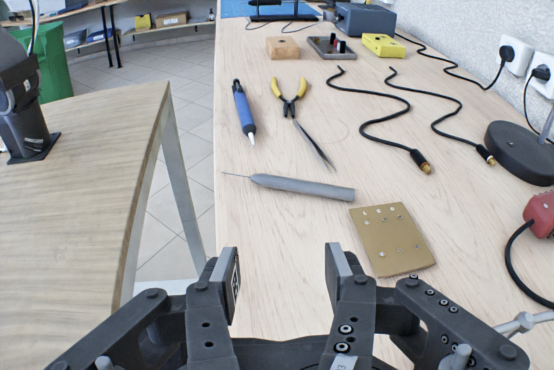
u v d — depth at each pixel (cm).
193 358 6.9
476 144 40.9
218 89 53.2
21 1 274.0
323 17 97.9
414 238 28.2
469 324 7.9
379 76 60.1
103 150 42.5
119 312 9.4
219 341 7.6
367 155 39.3
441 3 73.8
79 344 7.4
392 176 36.3
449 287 24.8
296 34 81.8
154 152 47.8
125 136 45.3
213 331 8.1
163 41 359.1
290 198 33.2
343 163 37.9
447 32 75.1
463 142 42.8
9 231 29.4
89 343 7.5
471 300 23.5
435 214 31.6
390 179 35.8
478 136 44.5
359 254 27.8
